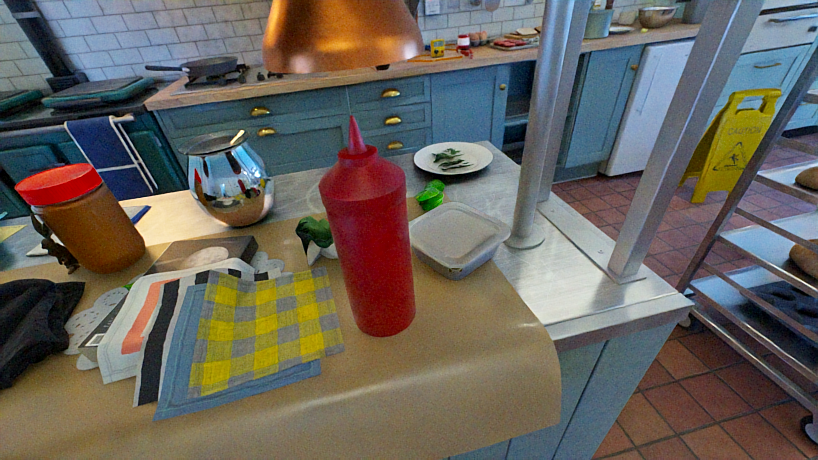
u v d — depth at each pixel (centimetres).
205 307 39.7
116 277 51.6
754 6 26.0
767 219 194.1
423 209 59.8
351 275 33.6
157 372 35.1
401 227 31.4
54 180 45.3
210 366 36.3
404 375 34.6
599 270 44.8
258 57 204.9
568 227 52.2
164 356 35.8
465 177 69.2
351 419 33.4
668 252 178.6
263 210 58.6
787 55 220.4
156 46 191.3
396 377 34.5
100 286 50.2
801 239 97.3
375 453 35.3
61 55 179.8
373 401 33.7
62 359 39.9
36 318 39.5
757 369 125.0
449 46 215.2
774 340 112.5
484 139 207.0
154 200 71.9
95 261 50.0
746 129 190.7
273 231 58.5
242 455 32.2
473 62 174.9
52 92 193.6
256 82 165.0
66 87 184.6
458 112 193.4
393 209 29.5
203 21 189.6
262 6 191.5
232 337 39.4
